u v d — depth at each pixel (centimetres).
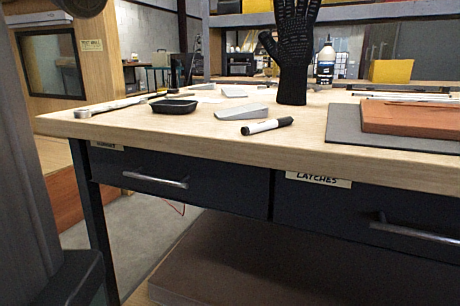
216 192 55.8
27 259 10.8
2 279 9.6
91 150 67.9
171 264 94.7
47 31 183.4
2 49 9.6
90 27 168.3
